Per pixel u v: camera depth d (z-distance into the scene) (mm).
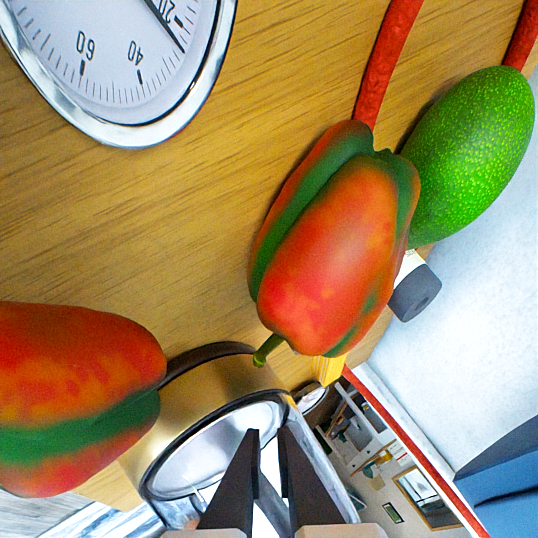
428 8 136
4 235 117
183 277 176
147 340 141
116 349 127
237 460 91
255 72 120
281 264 154
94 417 127
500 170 162
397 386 497
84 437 130
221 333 234
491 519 253
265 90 126
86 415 123
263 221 176
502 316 313
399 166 143
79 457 132
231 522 62
